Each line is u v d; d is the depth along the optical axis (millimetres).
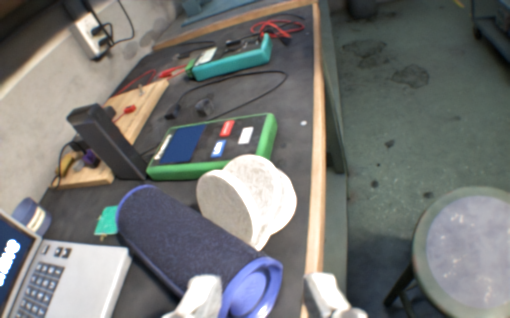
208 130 443
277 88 508
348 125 1631
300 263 283
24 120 566
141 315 303
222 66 600
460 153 1220
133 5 949
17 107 549
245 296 237
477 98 1380
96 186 519
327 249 987
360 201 1285
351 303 1004
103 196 488
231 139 407
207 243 248
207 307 99
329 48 1895
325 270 938
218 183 279
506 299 354
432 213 528
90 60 765
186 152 424
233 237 263
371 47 2093
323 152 395
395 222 1149
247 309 246
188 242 253
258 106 491
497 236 434
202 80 639
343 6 2730
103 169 518
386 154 1397
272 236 316
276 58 587
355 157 1462
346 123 1647
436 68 1671
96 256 368
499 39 1409
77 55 720
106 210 443
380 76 1819
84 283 342
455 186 1129
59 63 663
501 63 1467
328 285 112
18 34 542
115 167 467
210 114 531
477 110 1330
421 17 2165
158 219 285
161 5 1111
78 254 384
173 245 257
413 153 1335
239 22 909
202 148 418
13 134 537
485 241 442
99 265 354
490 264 410
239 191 263
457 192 531
